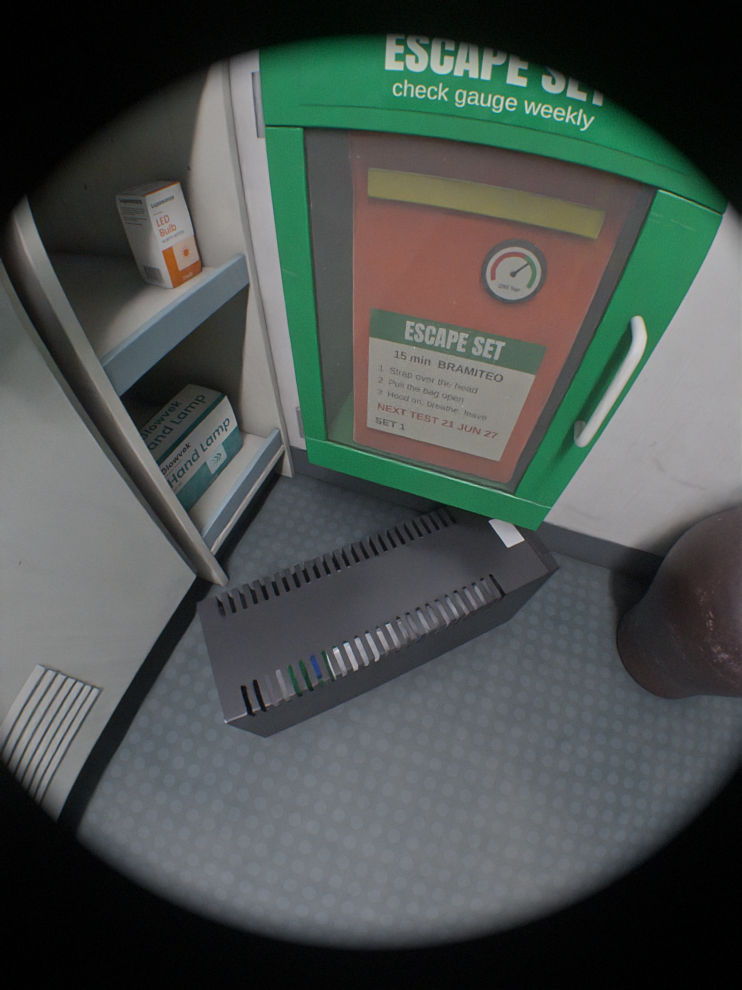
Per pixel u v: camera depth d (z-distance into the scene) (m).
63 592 0.363
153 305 0.466
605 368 0.291
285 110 0.225
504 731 0.597
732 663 0.414
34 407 0.286
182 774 0.542
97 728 0.454
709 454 0.506
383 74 0.194
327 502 0.846
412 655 0.542
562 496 0.671
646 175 0.190
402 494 0.817
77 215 0.520
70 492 0.344
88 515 0.371
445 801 0.538
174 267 0.476
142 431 0.622
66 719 0.396
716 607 0.430
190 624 0.681
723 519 0.486
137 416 0.825
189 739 0.572
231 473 0.741
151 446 0.604
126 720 0.580
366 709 0.613
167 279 0.480
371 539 0.545
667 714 0.607
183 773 0.543
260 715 0.438
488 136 0.206
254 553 0.768
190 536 0.574
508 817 0.524
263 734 0.545
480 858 0.492
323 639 0.463
